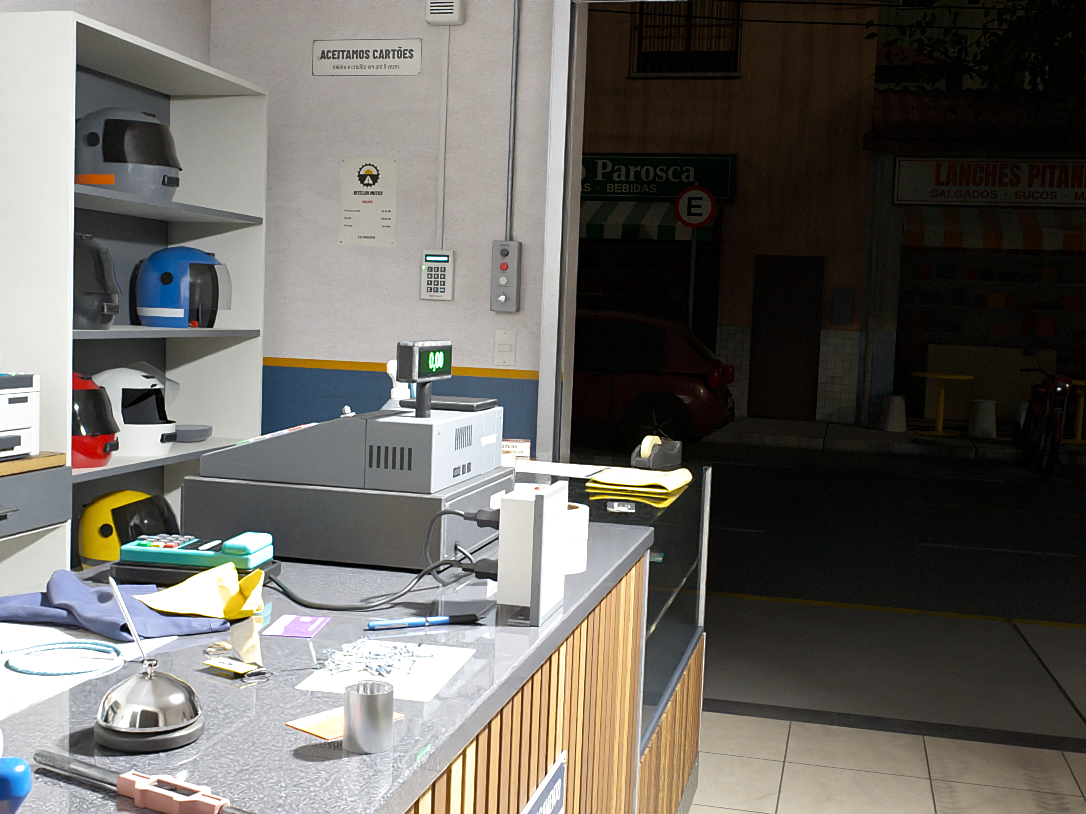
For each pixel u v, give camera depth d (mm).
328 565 1685
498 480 1897
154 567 1528
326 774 934
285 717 1059
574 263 4183
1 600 1371
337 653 1227
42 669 1162
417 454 1655
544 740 1424
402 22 4163
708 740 3796
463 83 4128
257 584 1388
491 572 1452
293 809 867
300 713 1071
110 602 1356
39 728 1007
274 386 4360
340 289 4278
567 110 4044
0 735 880
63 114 3030
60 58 3022
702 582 3070
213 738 1001
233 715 1059
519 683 1259
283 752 976
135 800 860
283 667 1205
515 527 1421
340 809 870
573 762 1592
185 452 3682
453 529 1687
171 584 1519
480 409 1866
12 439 2823
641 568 2042
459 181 4154
